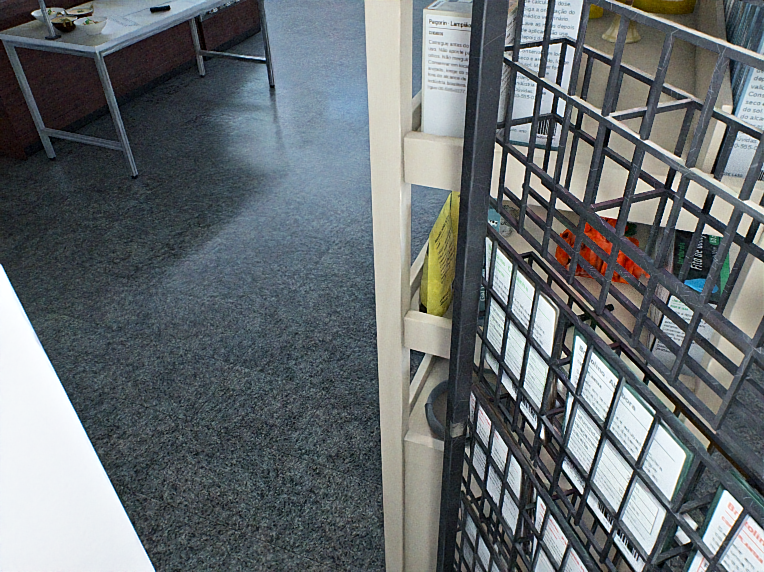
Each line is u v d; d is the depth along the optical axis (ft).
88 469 0.934
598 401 1.197
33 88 12.928
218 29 17.957
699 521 6.363
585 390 1.234
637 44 4.424
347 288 9.514
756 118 2.485
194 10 12.820
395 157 3.012
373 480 6.831
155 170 12.717
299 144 13.519
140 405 7.762
